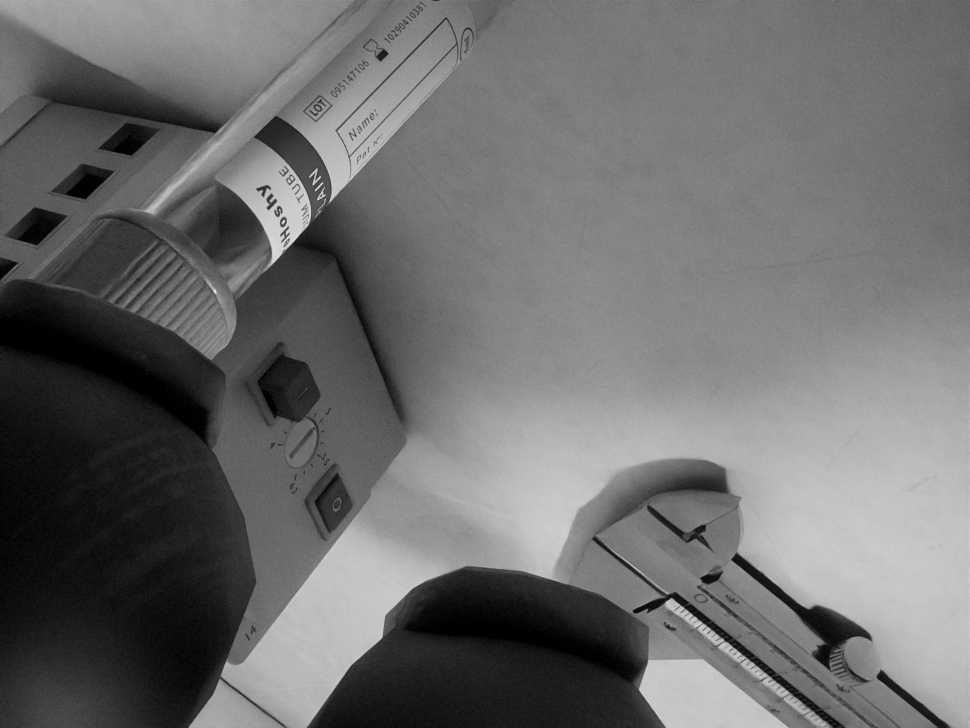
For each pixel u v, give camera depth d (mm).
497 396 248
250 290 240
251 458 234
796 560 235
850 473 212
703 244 196
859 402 201
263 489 238
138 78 239
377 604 335
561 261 214
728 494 226
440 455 272
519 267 220
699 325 207
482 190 212
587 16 178
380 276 242
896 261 179
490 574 51
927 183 168
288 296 237
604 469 246
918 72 158
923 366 189
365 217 232
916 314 184
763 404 212
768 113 174
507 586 51
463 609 50
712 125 180
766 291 195
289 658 392
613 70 182
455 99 202
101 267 131
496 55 191
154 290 132
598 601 52
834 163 174
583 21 179
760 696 259
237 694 433
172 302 133
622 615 52
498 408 250
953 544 211
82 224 225
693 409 222
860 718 247
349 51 153
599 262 210
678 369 217
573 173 199
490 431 257
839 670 235
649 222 198
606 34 179
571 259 212
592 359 226
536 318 227
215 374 50
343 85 150
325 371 245
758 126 176
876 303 186
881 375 195
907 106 162
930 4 152
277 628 380
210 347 138
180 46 227
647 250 202
